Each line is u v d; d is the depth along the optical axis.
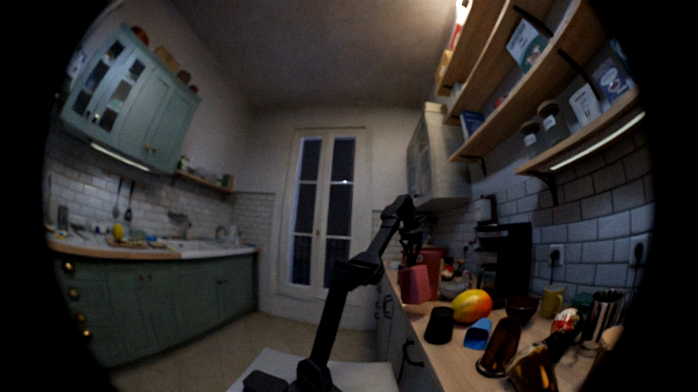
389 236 0.469
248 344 1.066
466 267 1.065
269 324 1.537
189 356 0.576
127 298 0.322
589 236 0.190
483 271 0.480
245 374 0.284
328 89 2.100
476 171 1.048
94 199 0.326
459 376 0.172
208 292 1.061
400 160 2.108
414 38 1.239
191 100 1.041
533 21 0.212
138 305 0.385
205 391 0.345
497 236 0.481
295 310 1.798
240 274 1.554
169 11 0.454
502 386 0.094
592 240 0.172
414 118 2.229
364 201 2.028
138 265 0.481
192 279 0.918
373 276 0.361
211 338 0.936
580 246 0.224
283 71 1.752
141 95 0.533
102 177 0.405
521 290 0.392
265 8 0.910
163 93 0.732
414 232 0.516
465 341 0.278
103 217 0.408
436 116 1.269
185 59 0.987
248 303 1.591
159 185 1.024
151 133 0.715
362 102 2.316
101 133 0.279
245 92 2.039
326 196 2.122
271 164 2.265
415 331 0.396
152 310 0.475
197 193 1.538
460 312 0.378
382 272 0.381
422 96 2.051
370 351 1.234
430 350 0.290
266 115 2.488
